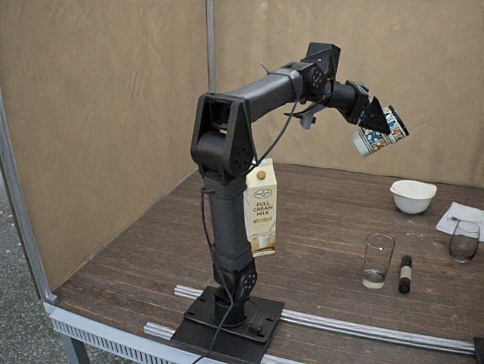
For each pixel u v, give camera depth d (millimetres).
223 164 621
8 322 1758
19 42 750
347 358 741
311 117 858
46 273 920
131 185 1221
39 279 868
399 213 1271
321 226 1213
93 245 1095
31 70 794
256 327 773
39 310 1850
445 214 1231
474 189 1419
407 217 1245
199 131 648
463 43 1262
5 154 741
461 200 1340
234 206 679
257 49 1547
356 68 1442
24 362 1540
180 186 1502
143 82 1218
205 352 770
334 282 964
